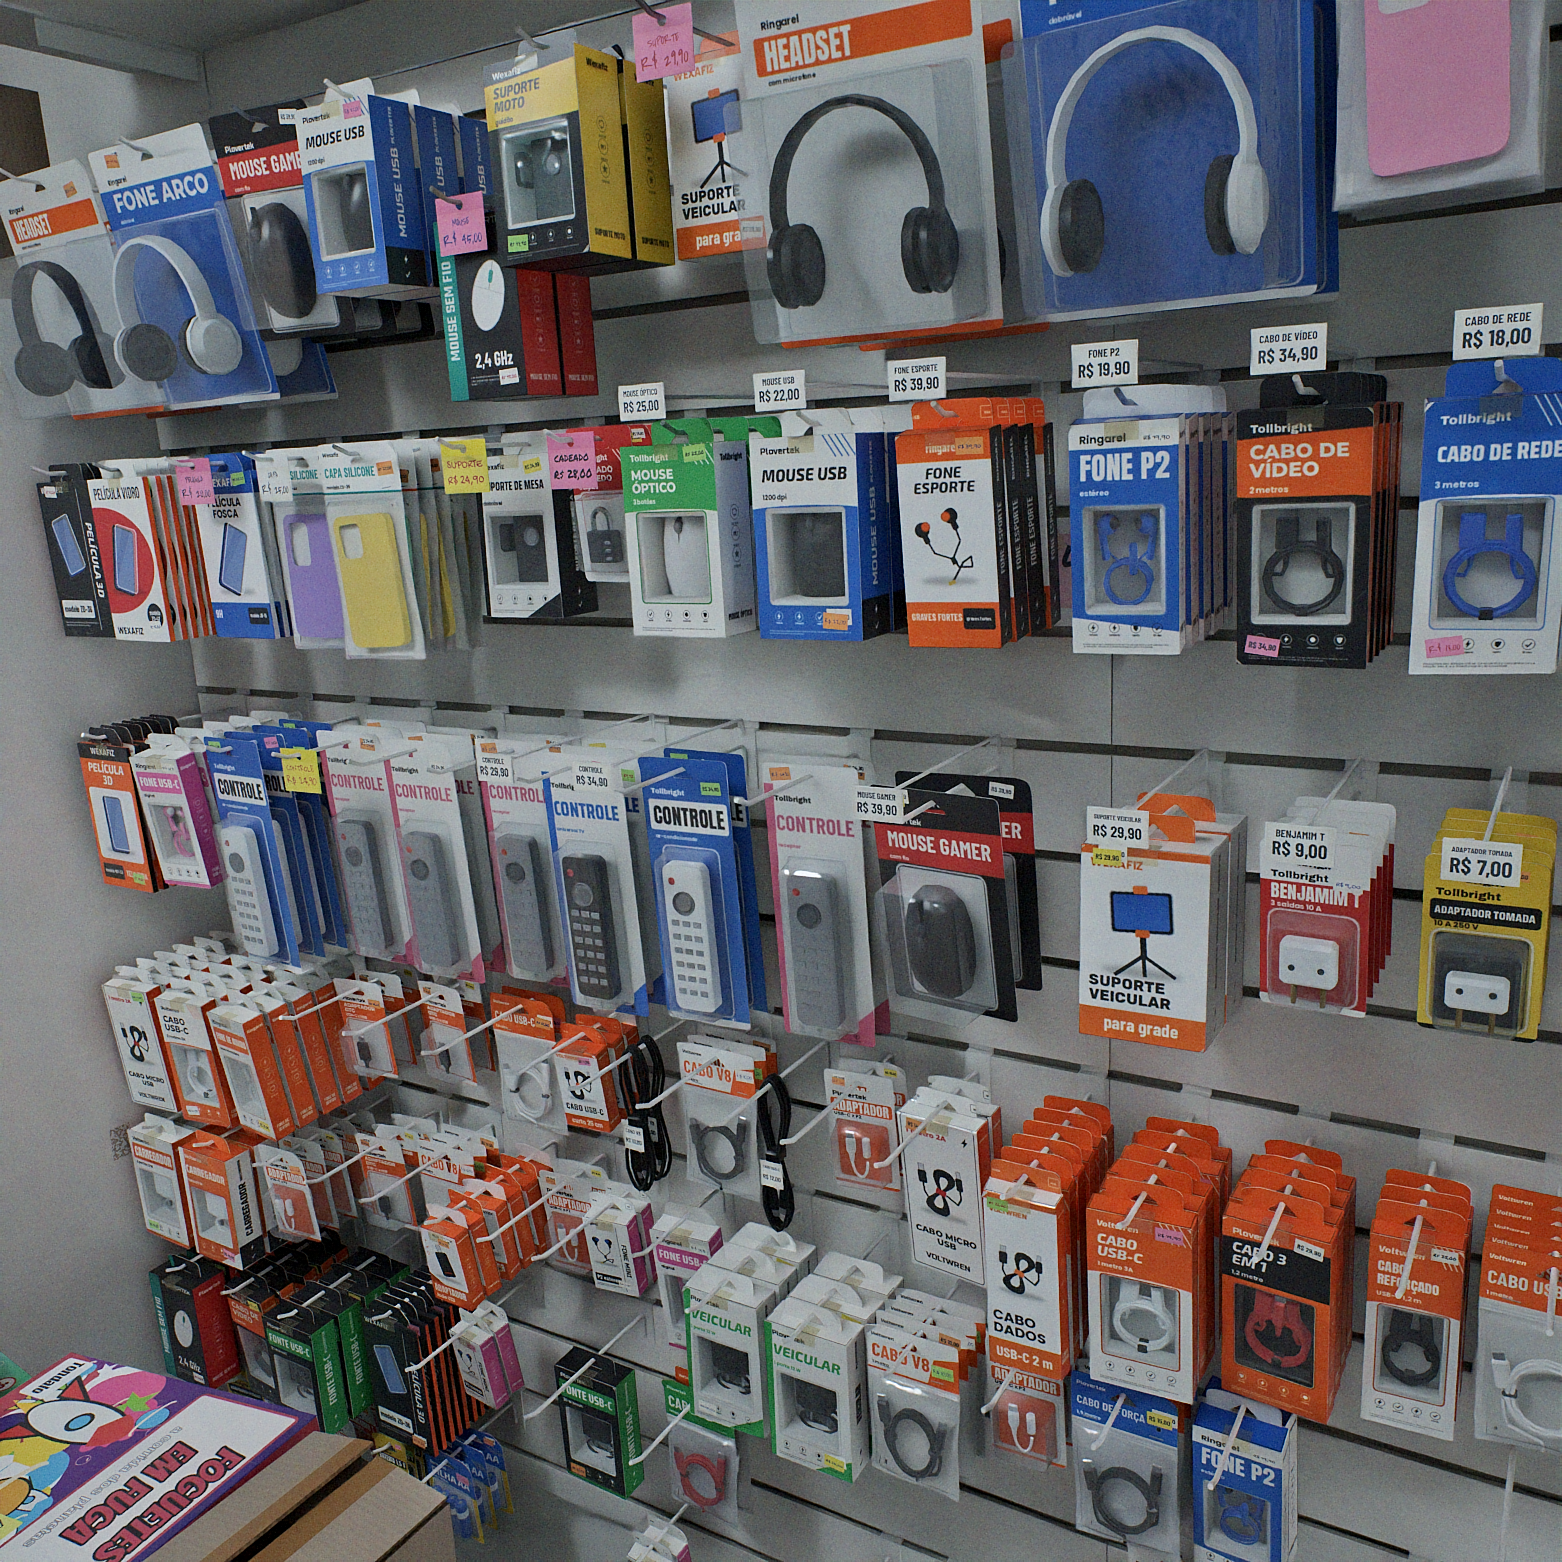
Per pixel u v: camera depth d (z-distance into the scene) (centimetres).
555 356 120.5
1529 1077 104.4
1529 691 98.5
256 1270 175.7
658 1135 140.6
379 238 116.9
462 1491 167.2
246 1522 108.2
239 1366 179.3
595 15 127.2
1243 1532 116.3
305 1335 162.4
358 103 114.6
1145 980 99.5
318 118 117.3
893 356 117.8
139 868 160.5
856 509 99.3
